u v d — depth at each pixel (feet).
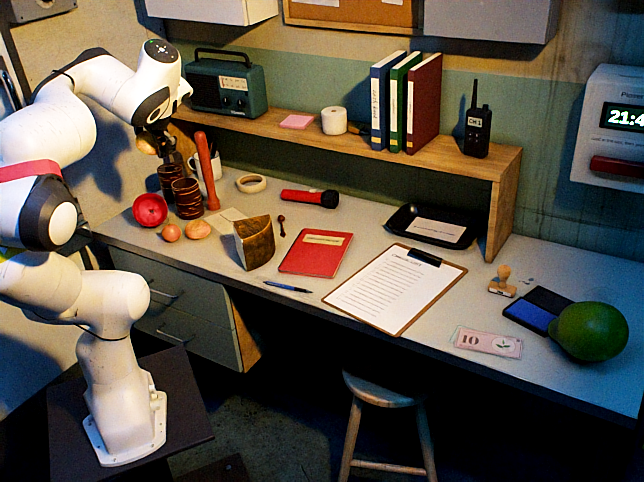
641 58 4.199
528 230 5.309
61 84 3.534
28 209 2.929
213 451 6.748
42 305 3.421
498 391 6.469
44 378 5.791
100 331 3.983
